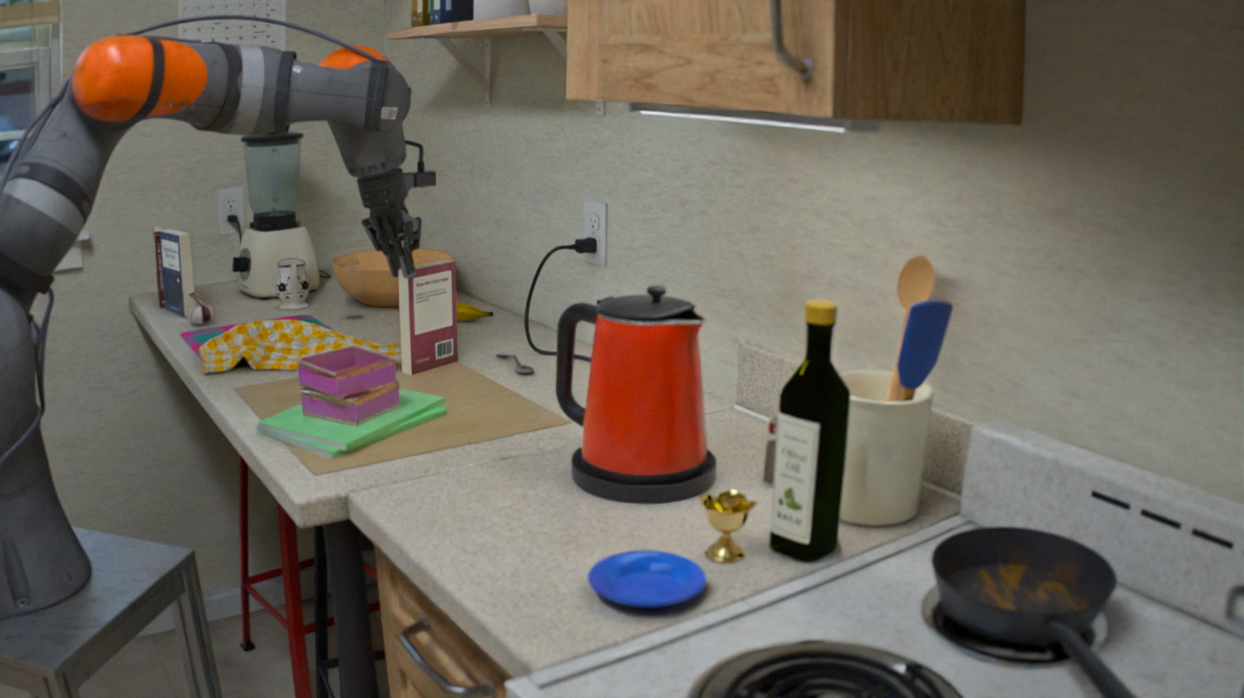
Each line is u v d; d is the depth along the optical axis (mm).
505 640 921
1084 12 998
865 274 1342
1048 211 1090
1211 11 869
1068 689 823
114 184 2218
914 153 1239
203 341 1888
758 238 1504
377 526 1155
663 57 1106
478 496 1234
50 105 1281
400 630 1244
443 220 2368
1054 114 1059
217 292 2322
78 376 2269
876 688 817
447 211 2344
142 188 2263
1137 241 999
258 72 1377
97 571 1370
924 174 1232
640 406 1209
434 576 1037
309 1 2387
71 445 2292
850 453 1148
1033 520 1088
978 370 1210
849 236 1355
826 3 898
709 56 1044
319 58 2444
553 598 998
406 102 1505
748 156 1493
